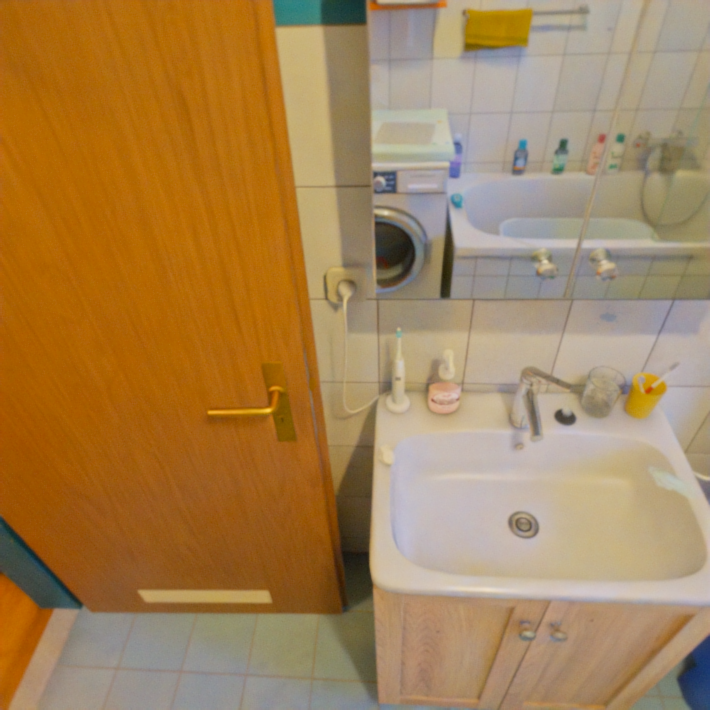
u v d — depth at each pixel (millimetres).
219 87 642
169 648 1656
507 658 1155
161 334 913
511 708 1399
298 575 1521
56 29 604
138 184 729
